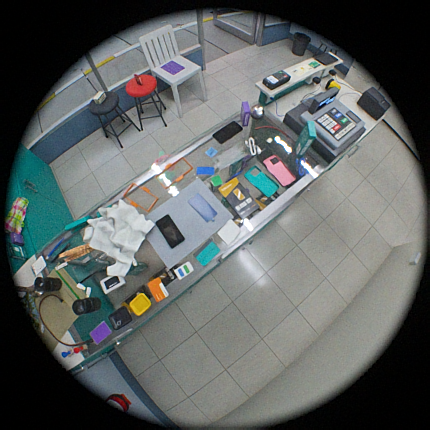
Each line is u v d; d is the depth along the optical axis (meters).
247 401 1.341
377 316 1.156
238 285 1.642
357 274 1.654
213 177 0.886
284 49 2.663
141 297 0.730
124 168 1.995
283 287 1.634
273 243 1.748
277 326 1.539
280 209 1.284
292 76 0.984
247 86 2.359
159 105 2.265
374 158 2.035
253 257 1.712
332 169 1.982
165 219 0.815
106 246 0.760
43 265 0.762
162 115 2.212
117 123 2.190
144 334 1.523
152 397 1.364
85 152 2.073
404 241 1.738
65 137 1.946
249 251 1.728
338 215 1.826
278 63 2.530
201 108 2.238
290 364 1.436
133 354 1.472
